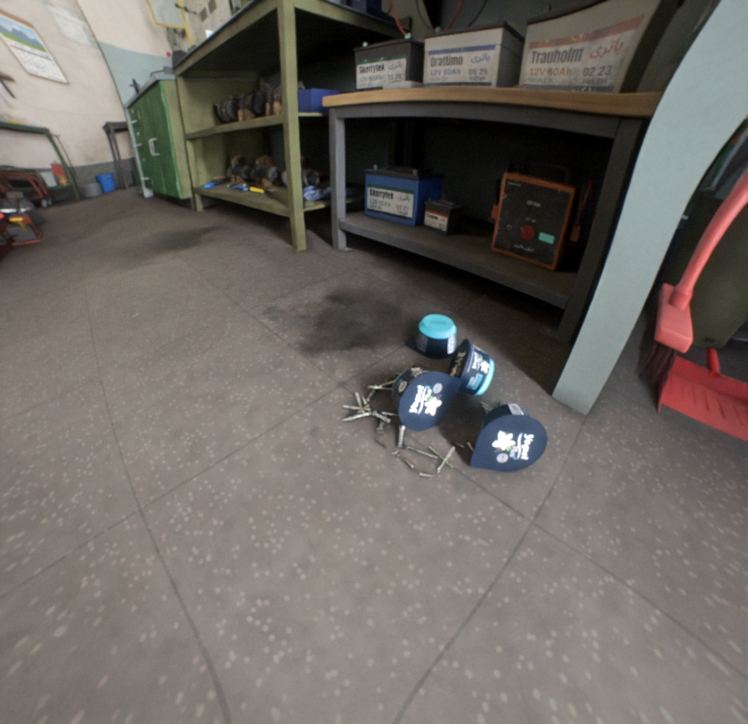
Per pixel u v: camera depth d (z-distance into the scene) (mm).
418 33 1032
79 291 971
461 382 550
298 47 1257
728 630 285
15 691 248
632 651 266
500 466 464
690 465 447
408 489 445
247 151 2026
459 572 348
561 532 380
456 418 556
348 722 228
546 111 546
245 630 284
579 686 247
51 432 473
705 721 243
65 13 2925
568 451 492
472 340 751
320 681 251
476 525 398
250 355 687
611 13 469
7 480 396
